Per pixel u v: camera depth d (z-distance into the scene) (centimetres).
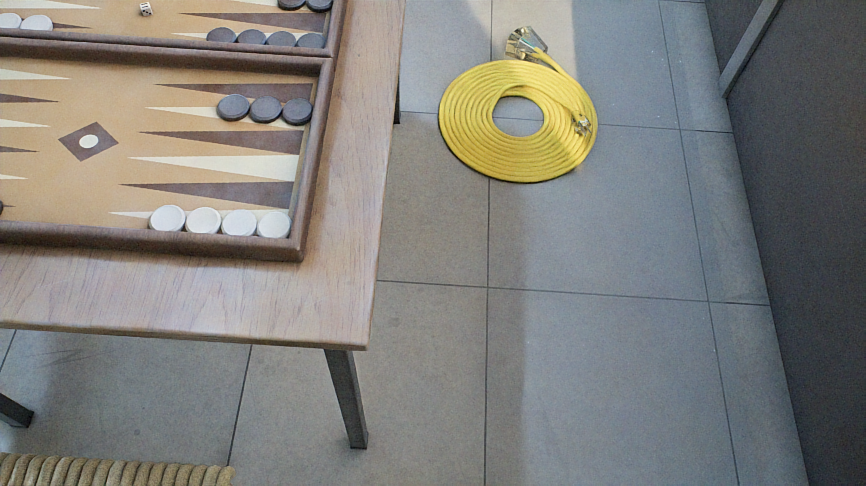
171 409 109.4
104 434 107.0
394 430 109.0
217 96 74.0
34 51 75.0
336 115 74.2
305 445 107.3
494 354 116.1
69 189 67.3
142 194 67.3
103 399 109.8
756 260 127.4
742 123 138.6
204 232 64.5
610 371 115.4
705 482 106.7
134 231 62.8
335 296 63.3
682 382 114.8
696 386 114.6
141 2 80.9
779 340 118.7
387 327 117.9
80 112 72.2
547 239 128.0
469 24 156.3
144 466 73.6
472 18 157.3
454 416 110.5
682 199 133.8
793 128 118.6
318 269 64.6
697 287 124.1
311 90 74.9
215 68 75.7
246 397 110.8
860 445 95.2
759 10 132.2
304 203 65.1
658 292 123.3
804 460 108.7
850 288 99.7
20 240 64.0
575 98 144.8
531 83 144.7
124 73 75.2
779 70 124.8
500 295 121.8
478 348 116.6
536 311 120.5
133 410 109.1
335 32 76.8
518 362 115.6
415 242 126.7
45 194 66.9
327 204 68.4
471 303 120.8
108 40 75.0
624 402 112.7
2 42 74.3
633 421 111.2
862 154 98.9
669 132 142.3
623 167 137.2
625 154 138.9
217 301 62.6
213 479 73.2
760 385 115.1
